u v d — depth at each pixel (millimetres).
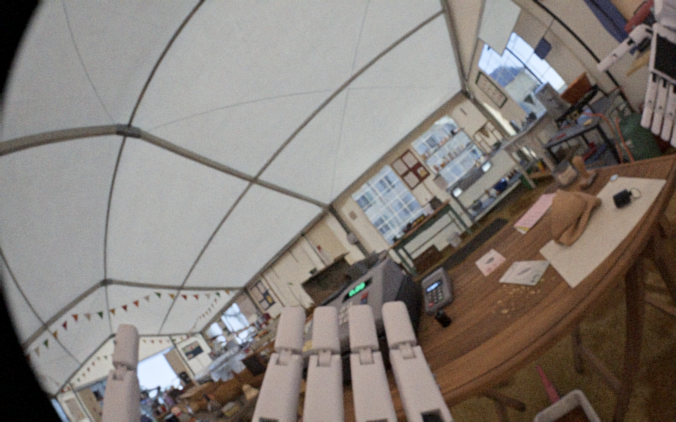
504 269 467
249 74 2061
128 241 2163
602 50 1096
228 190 3098
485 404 713
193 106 1877
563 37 1420
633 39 133
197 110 1944
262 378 750
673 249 417
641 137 797
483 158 3813
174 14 1002
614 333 486
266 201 3817
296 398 65
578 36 1160
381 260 2547
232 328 5835
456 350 329
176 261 3278
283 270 5364
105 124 1034
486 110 4333
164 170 2095
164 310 4043
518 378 731
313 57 2366
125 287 2561
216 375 1504
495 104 3816
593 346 538
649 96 146
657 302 295
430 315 532
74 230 961
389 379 365
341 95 3074
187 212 2790
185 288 3917
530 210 617
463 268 675
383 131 4196
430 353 373
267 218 4161
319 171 4058
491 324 328
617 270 181
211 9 1267
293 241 5178
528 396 588
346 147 3974
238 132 2528
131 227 2102
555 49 1641
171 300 3995
